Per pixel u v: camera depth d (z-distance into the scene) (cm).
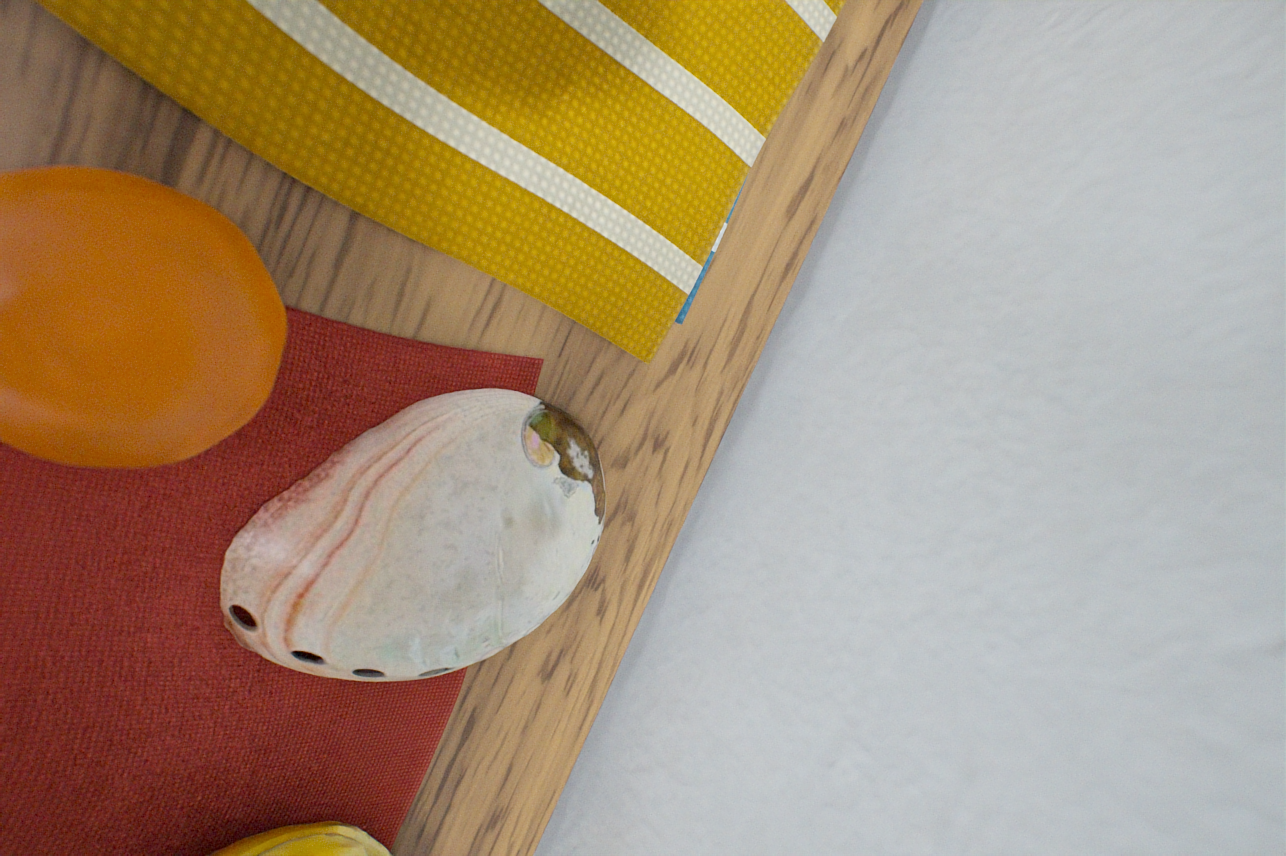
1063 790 21.6
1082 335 24.6
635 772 33.6
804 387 32.5
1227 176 23.1
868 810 25.4
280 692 24.7
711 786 30.4
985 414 26.3
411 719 27.8
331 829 25.7
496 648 26.0
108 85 17.9
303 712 25.4
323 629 22.6
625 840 32.9
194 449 17.4
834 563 29.0
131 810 23.3
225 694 23.7
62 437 15.4
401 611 22.9
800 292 34.2
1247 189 22.7
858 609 27.7
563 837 35.8
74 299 14.5
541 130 23.2
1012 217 27.6
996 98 29.5
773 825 27.9
